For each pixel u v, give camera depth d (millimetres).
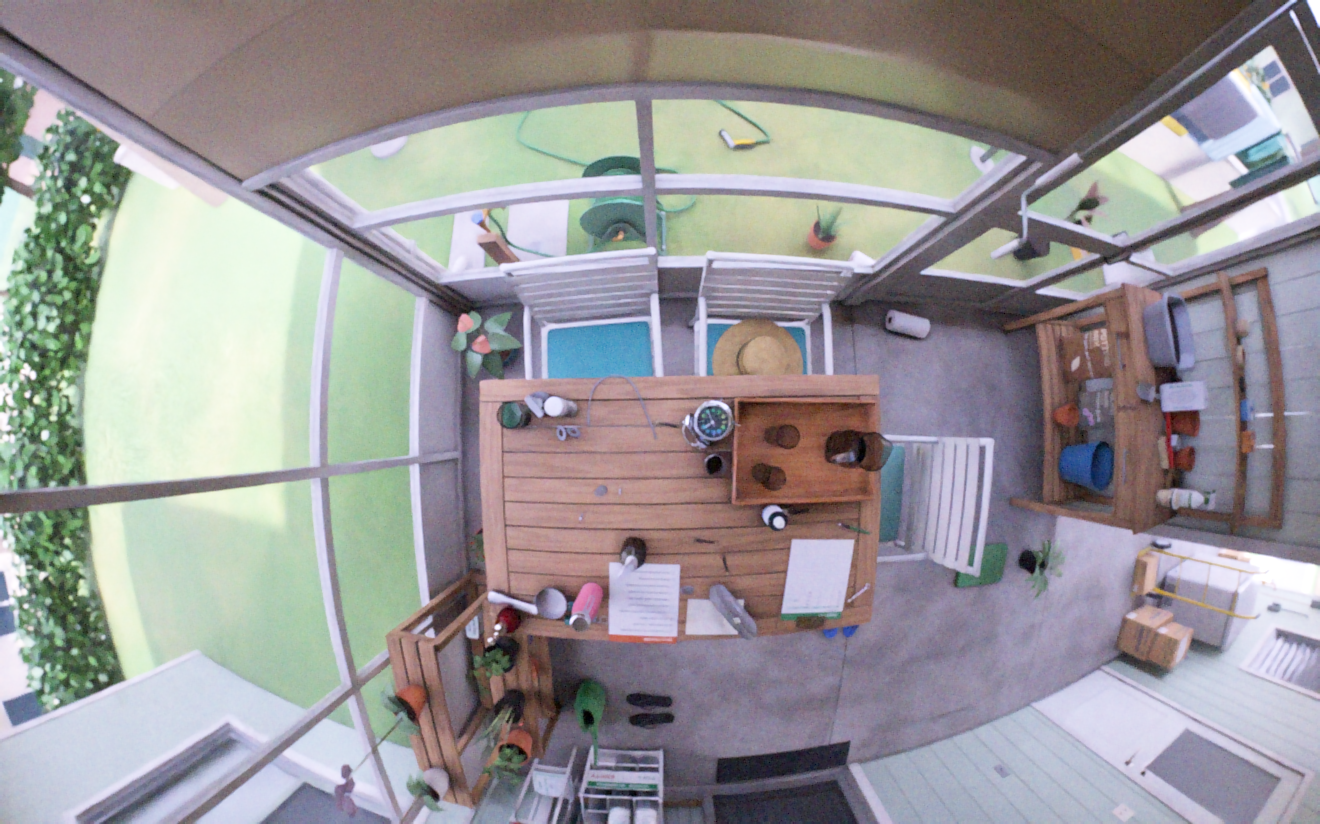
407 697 1004
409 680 1110
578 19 419
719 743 1797
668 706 1816
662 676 1845
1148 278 1045
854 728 1764
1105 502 1370
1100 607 1699
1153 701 999
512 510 1200
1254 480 490
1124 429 1057
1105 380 1450
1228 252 561
